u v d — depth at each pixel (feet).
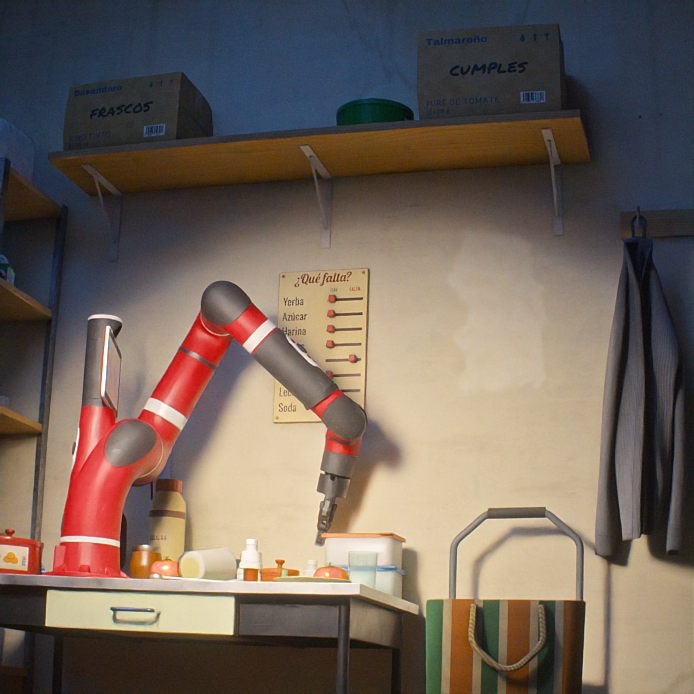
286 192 12.049
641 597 10.368
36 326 12.346
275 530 11.266
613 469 10.437
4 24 13.378
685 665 10.138
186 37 12.754
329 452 10.817
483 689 7.750
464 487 10.961
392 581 10.432
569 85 11.638
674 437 10.282
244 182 12.128
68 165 11.821
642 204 11.196
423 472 11.080
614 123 11.443
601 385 10.893
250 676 10.990
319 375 10.410
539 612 7.815
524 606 7.851
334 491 10.782
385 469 11.167
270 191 12.092
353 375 11.403
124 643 11.337
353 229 11.794
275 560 10.756
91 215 12.501
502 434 10.996
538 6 11.911
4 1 13.461
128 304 12.159
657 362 10.305
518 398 11.040
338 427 10.422
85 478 9.825
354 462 10.865
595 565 10.528
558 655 7.774
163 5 12.923
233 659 11.064
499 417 11.039
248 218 12.077
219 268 12.021
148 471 10.189
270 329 10.419
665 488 10.175
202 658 11.132
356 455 10.872
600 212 11.271
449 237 11.552
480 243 11.468
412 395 11.273
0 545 9.823
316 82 12.266
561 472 10.792
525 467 10.877
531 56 10.866
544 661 7.770
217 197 12.211
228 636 9.861
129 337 12.070
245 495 11.412
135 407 11.878
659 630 10.263
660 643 10.234
